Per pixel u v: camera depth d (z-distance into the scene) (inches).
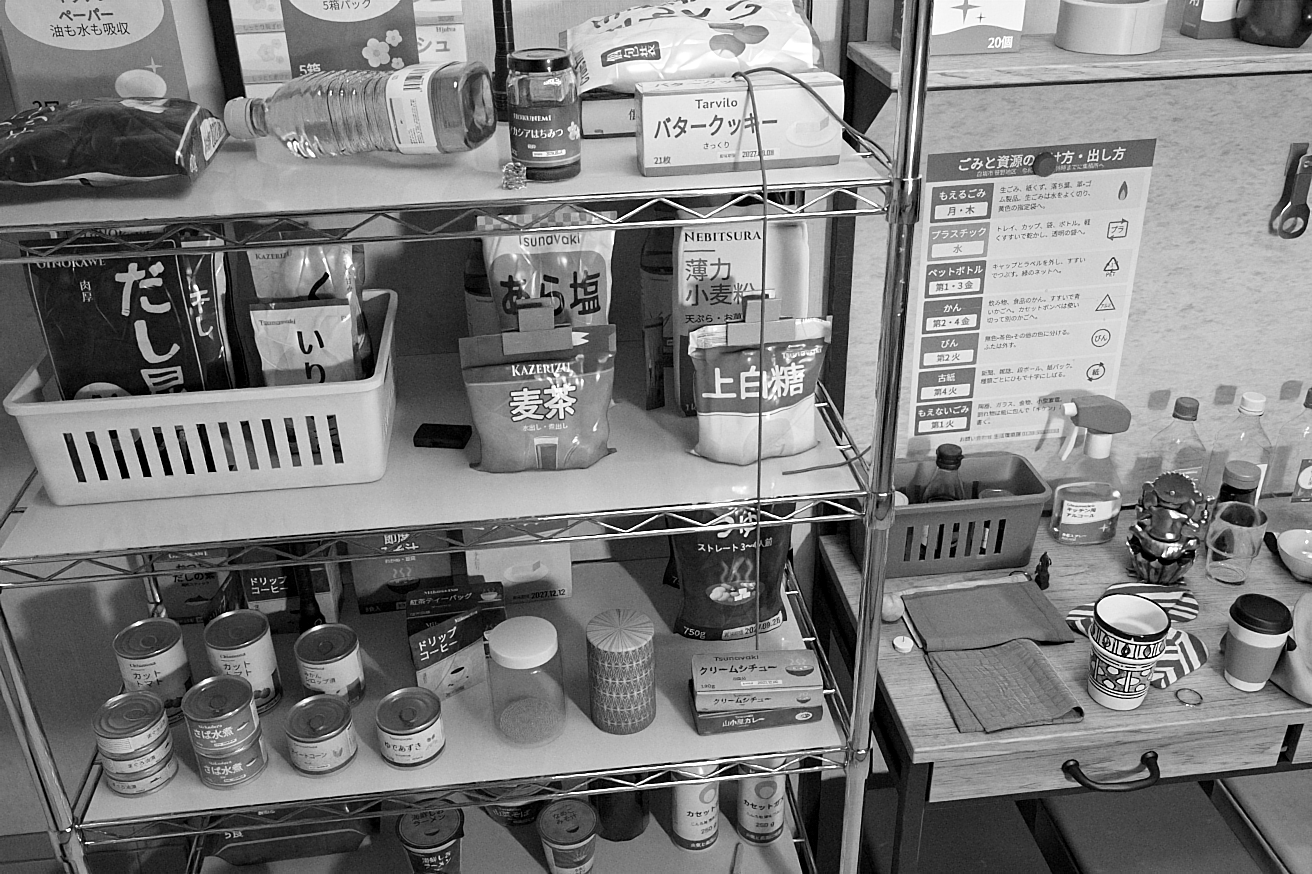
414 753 52.76
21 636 66.13
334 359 49.09
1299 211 61.27
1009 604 60.92
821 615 70.66
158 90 47.97
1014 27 51.66
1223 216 61.99
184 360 46.81
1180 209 61.51
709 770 64.25
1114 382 65.91
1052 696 54.66
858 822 55.72
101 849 73.21
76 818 50.93
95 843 51.26
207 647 54.76
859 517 48.09
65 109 41.95
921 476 65.76
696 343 47.58
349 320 48.61
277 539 45.40
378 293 54.89
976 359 64.19
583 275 50.33
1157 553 62.06
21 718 47.32
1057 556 65.56
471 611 56.25
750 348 48.18
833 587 66.16
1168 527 61.51
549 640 52.91
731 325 47.25
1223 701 54.99
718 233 49.71
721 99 41.39
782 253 50.17
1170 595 61.39
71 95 47.66
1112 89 58.09
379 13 47.49
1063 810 71.43
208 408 46.20
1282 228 61.59
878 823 70.80
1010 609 60.55
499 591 59.97
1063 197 60.42
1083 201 60.65
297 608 61.37
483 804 52.87
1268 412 68.10
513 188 41.19
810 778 76.74
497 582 60.68
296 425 47.04
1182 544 61.87
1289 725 57.01
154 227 51.24
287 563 45.90
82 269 44.96
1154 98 58.56
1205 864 67.67
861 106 54.94
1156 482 60.79
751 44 46.41
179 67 47.66
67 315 45.43
